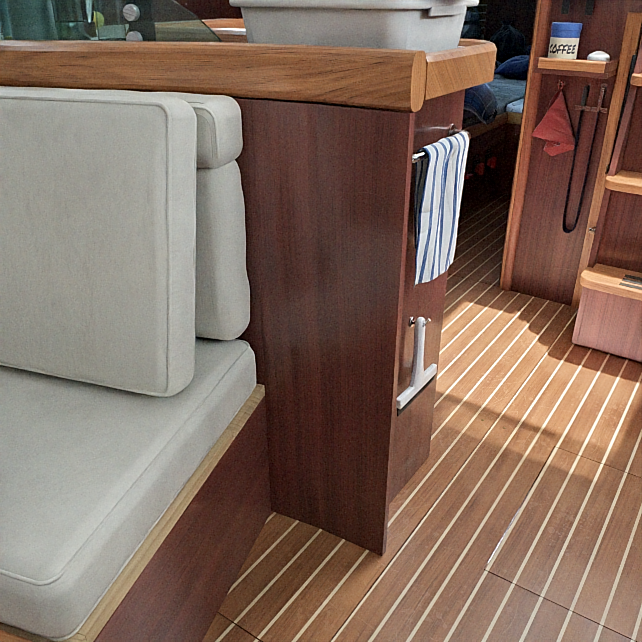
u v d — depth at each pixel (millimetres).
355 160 946
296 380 1191
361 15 920
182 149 865
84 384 1024
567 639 1106
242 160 1035
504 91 3671
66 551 729
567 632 1118
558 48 1882
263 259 1105
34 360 1002
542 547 1292
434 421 1670
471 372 1881
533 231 2242
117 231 891
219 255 1032
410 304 1201
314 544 1302
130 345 936
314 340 1132
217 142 929
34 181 910
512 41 4716
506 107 3330
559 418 1679
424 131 1057
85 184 886
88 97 874
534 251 2269
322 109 940
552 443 1588
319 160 978
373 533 1259
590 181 2066
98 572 763
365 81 882
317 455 1251
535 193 2186
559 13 1925
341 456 1217
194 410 980
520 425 1653
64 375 1001
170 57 990
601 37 1885
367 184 952
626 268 1877
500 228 2990
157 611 924
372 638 1112
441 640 1107
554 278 2264
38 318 972
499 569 1244
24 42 1065
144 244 887
